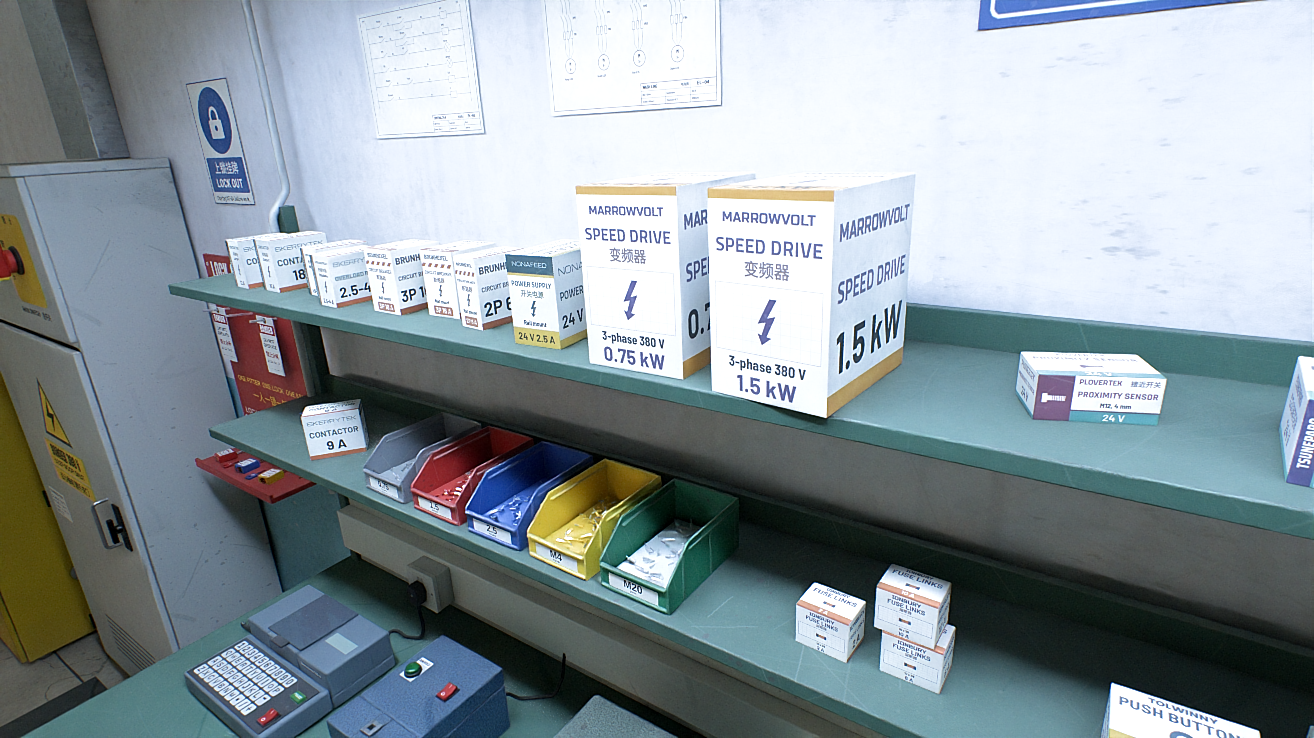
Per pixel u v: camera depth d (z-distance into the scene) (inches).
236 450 77.13
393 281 39.11
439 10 44.31
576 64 39.50
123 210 68.86
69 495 85.16
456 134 46.72
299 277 48.16
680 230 25.74
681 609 32.40
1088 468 19.41
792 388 23.85
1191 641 28.04
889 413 23.48
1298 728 24.83
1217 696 26.31
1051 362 22.92
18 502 100.04
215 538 80.72
